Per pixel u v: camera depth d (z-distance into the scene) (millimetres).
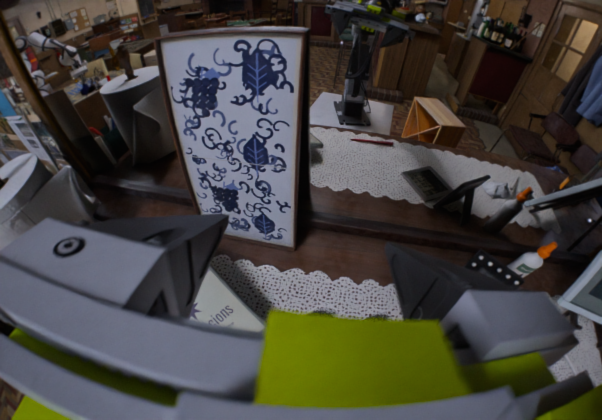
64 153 467
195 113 324
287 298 440
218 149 365
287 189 400
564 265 503
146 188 549
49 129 403
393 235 513
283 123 320
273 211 441
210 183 418
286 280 462
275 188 403
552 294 449
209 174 404
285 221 455
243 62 266
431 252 521
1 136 589
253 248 504
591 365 321
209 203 455
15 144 622
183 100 311
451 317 67
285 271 474
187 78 286
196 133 349
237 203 442
